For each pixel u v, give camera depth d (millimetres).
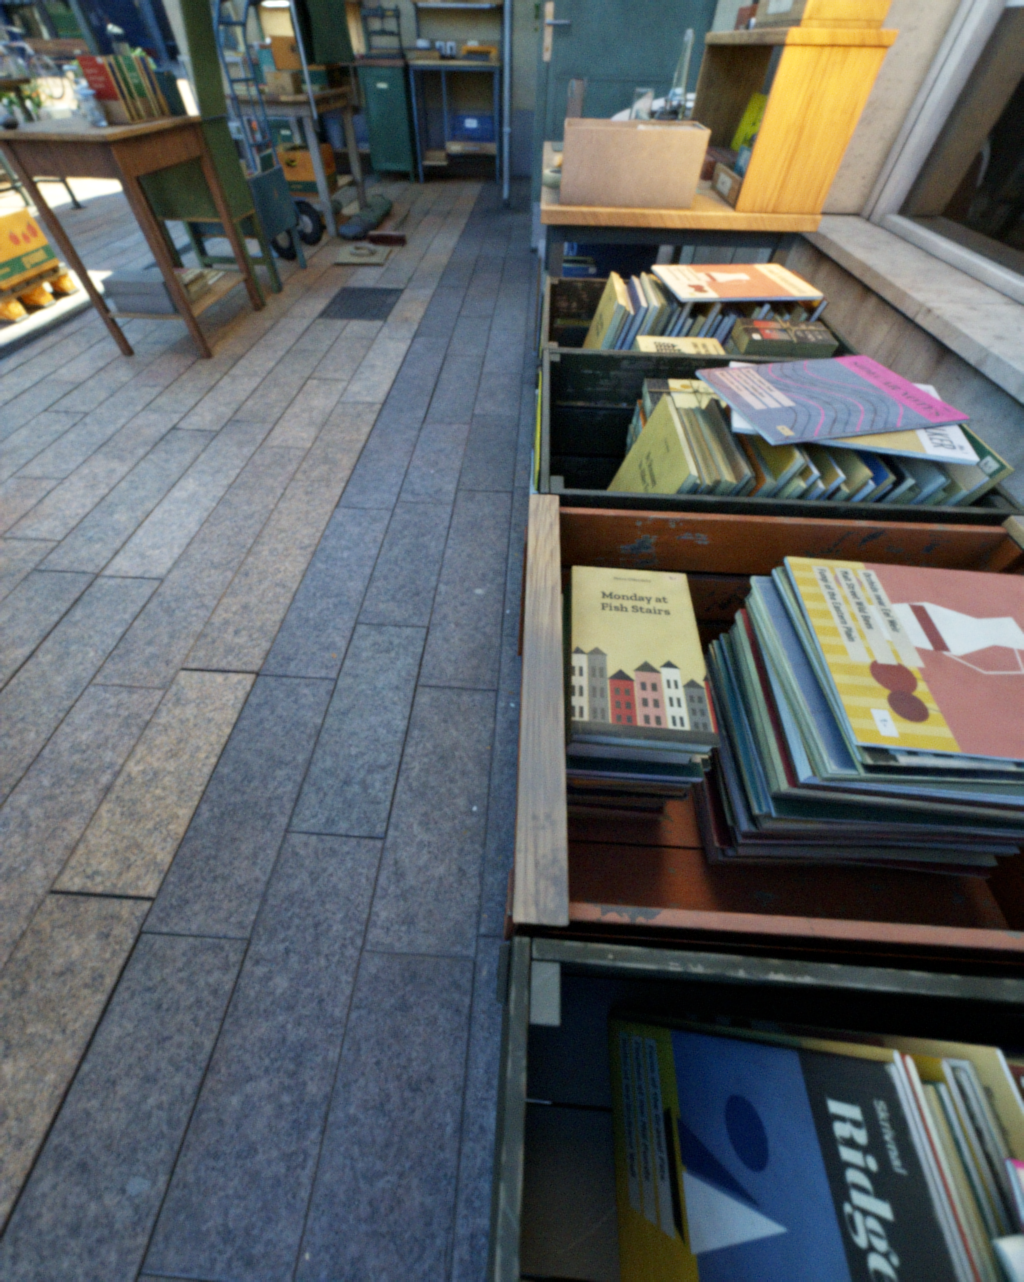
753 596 440
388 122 4881
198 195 2403
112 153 1754
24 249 2576
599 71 2884
